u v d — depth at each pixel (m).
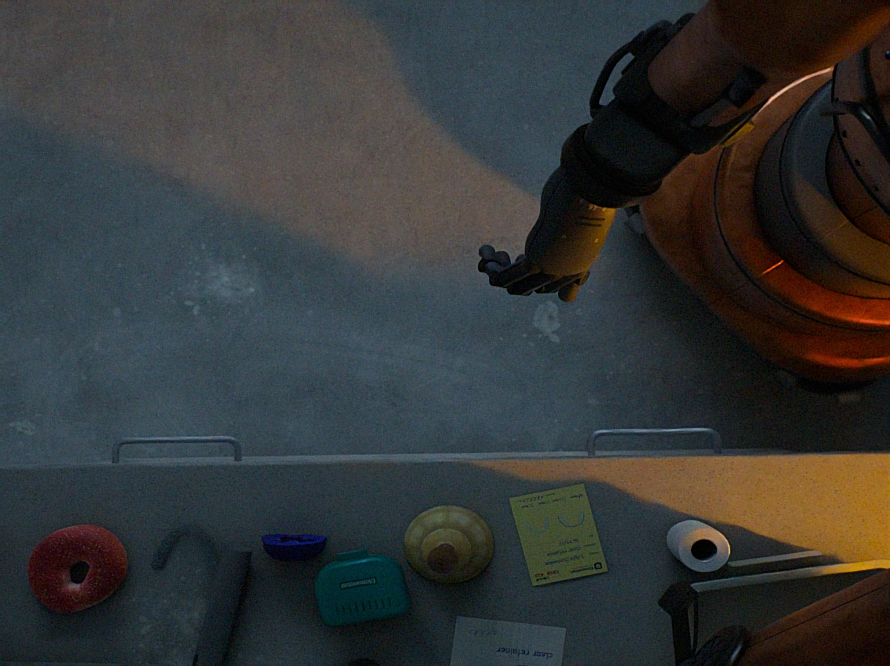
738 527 1.197
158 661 1.210
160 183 2.155
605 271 2.117
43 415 2.139
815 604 0.810
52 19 2.180
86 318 2.146
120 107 2.166
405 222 2.135
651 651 1.193
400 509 1.210
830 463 1.197
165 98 2.164
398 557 1.207
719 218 1.634
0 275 2.156
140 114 2.164
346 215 2.140
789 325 1.771
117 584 1.199
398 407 2.116
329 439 2.118
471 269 2.126
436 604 1.203
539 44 2.145
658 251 1.912
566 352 2.111
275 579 1.210
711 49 0.570
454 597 1.203
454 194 2.135
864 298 1.606
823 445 2.086
